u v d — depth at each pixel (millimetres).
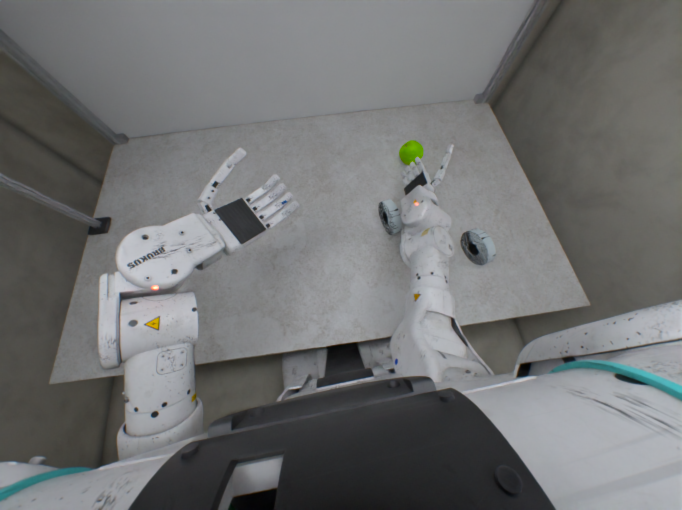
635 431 67
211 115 906
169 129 935
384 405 95
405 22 712
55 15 587
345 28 706
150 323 276
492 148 901
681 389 74
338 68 811
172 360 292
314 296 705
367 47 762
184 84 789
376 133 934
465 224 785
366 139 924
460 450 67
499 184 841
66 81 727
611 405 76
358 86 880
